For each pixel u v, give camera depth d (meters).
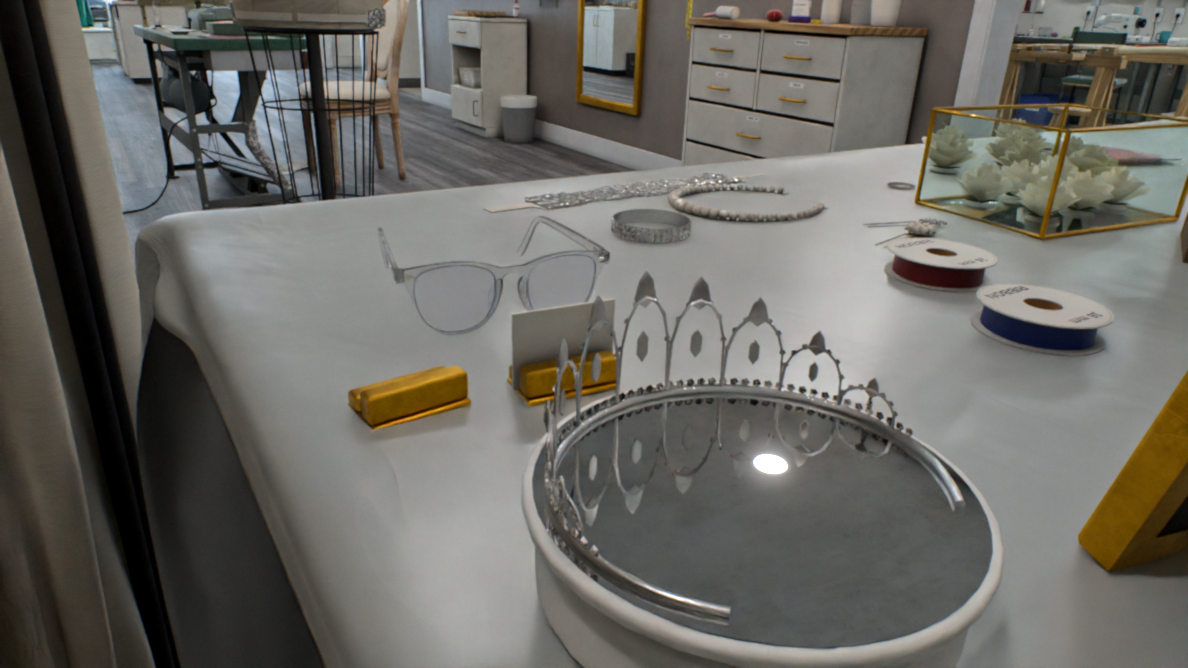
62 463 0.692
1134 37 6.469
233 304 0.479
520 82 5.675
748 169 0.929
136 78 8.032
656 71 4.448
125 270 0.767
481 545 0.278
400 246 0.610
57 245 0.688
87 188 0.715
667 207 0.755
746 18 3.790
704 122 3.540
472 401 0.381
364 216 0.684
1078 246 0.675
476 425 0.359
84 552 0.729
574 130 5.301
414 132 5.792
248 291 0.500
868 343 0.463
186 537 0.779
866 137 3.024
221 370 0.426
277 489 0.319
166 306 0.622
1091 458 0.351
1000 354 0.455
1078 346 0.460
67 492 0.702
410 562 0.266
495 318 0.480
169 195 3.814
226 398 0.460
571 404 0.381
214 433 0.747
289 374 0.394
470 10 5.823
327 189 1.898
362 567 0.265
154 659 0.871
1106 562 0.278
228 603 0.815
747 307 0.512
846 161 1.004
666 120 4.451
